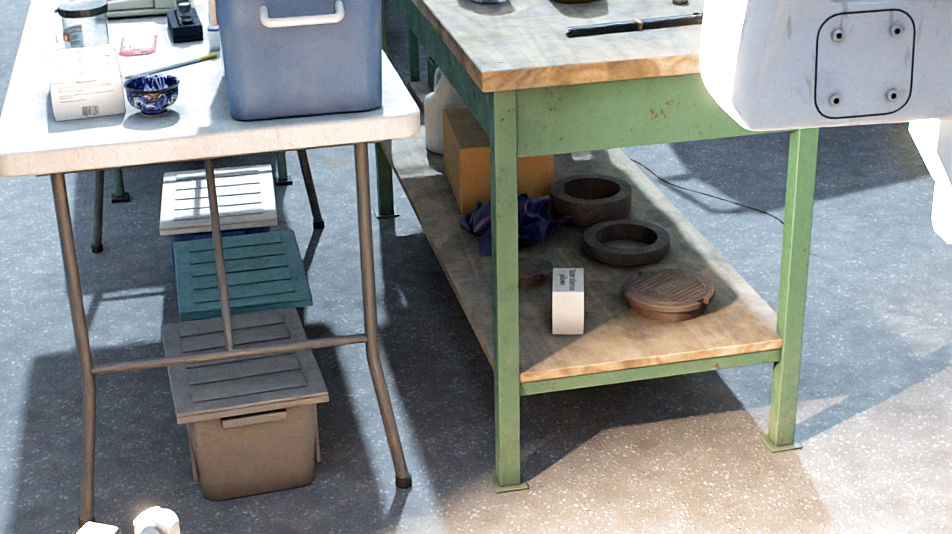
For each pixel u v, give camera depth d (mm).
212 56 2680
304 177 3811
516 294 2547
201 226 3388
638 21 2545
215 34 2715
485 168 3286
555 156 3664
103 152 2260
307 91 2324
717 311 2828
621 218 3236
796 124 435
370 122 2334
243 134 2297
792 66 426
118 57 2712
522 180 3311
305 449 2693
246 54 2279
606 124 2462
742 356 2714
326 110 2344
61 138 2286
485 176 3294
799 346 2721
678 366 2693
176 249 3249
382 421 2694
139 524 951
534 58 2402
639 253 3004
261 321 2893
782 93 429
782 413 2776
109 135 2292
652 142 2494
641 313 2815
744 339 2716
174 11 2901
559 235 3197
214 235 2634
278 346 2600
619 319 2809
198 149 2291
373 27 2302
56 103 2353
